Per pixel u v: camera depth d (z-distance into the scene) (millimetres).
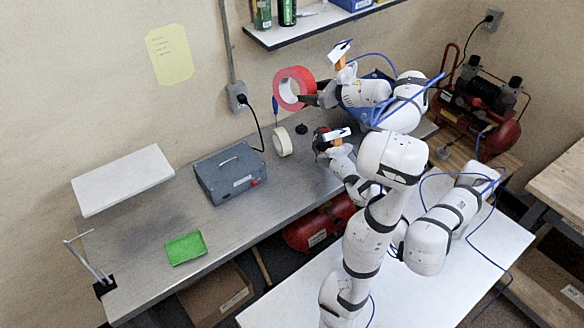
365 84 909
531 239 1287
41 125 1047
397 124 698
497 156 2077
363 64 1758
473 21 1999
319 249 1942
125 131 1222
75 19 936
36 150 1082
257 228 1225
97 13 958
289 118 1607
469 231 1316
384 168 584
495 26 1872
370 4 1313
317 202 1308
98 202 1081
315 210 1850
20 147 1049
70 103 1059
